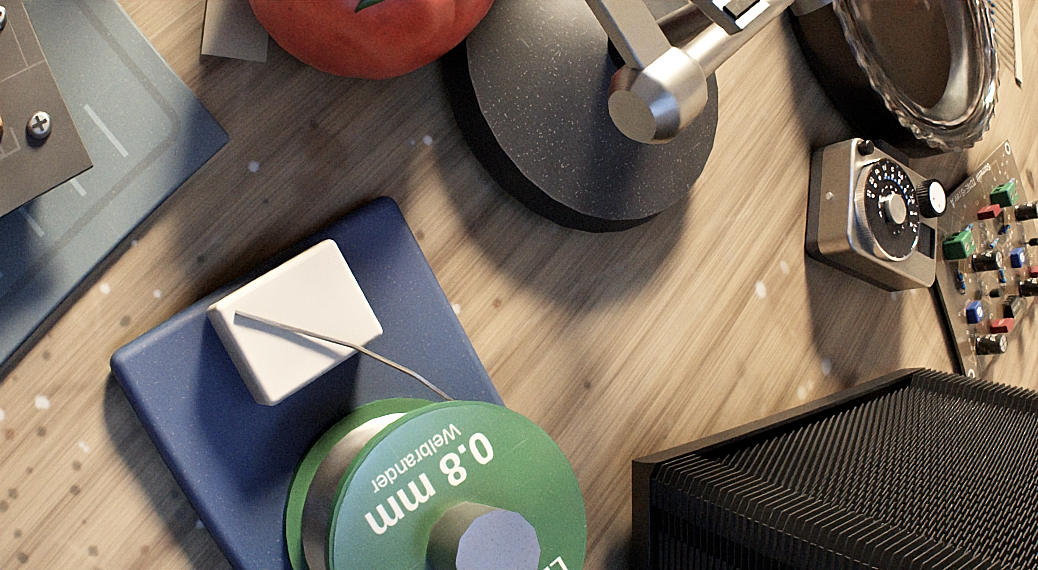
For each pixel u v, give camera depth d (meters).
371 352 0.166
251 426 0.167
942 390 0.252
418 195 0.201
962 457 0.200
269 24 0.166
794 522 0.169
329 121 0.191
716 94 0.238
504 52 0.200
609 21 0.125
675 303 0.238
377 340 0.183
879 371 0.284
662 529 0.205
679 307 0.238
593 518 0.216
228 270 0.176
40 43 0.155
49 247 0.153
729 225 0.252
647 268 0.234
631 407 0.226
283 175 0.184
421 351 0.188
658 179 0.220
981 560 0.141
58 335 0.155
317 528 0.158
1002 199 0.330
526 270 0.214
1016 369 0.342
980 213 0.324
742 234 0.255
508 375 0.208
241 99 0.181
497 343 0.207
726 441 0.217
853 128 0.291
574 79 0.204
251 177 0.180
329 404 0.176
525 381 0.210
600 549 0.216
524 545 0.148
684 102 0.127
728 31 0.111
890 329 0.290
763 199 0.261
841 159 0.263
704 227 0.247
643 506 0.207
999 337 0.306
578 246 0.223
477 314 0.205
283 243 0.183
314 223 0.187
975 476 0.188
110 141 0.162
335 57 0.167
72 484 0.153
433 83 0.206
